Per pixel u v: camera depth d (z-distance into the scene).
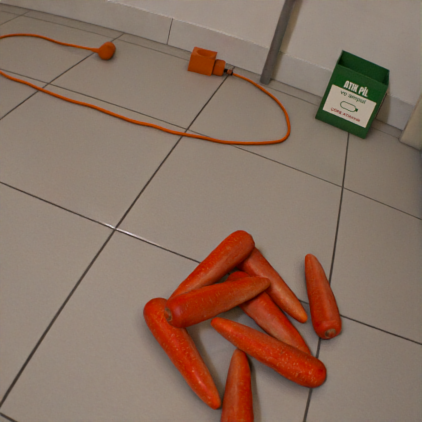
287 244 0.772
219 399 0.520
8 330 0.536
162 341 0.555
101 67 1.080
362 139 1.114
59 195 0.730
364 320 0.688
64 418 0.476
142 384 0.533
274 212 0.825
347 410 0.566
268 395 0.561
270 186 0.878
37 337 0.541
